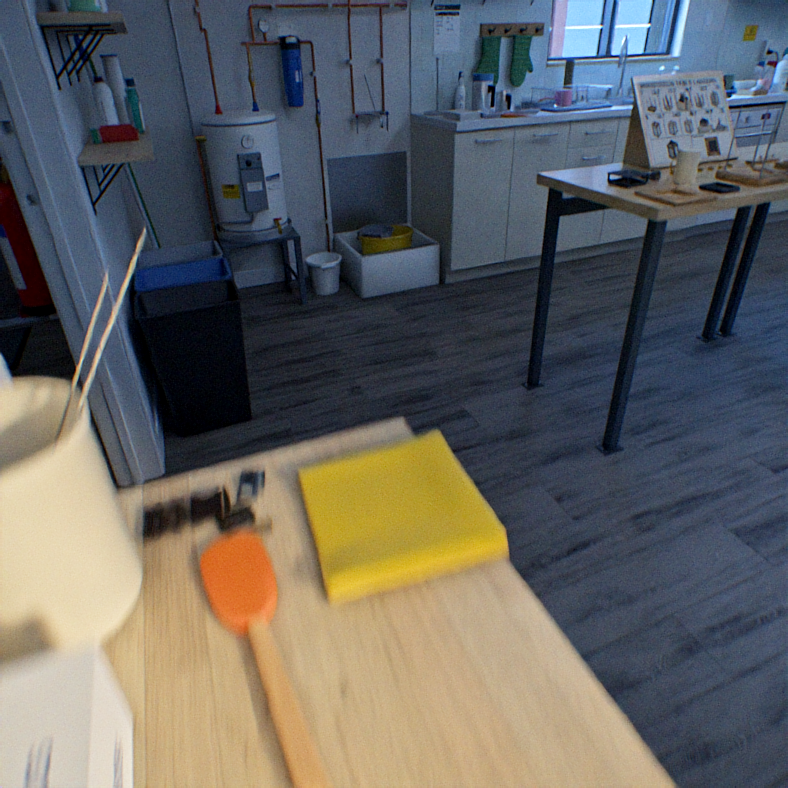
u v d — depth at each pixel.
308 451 0.563
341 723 0.335
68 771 0.246
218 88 3.049
